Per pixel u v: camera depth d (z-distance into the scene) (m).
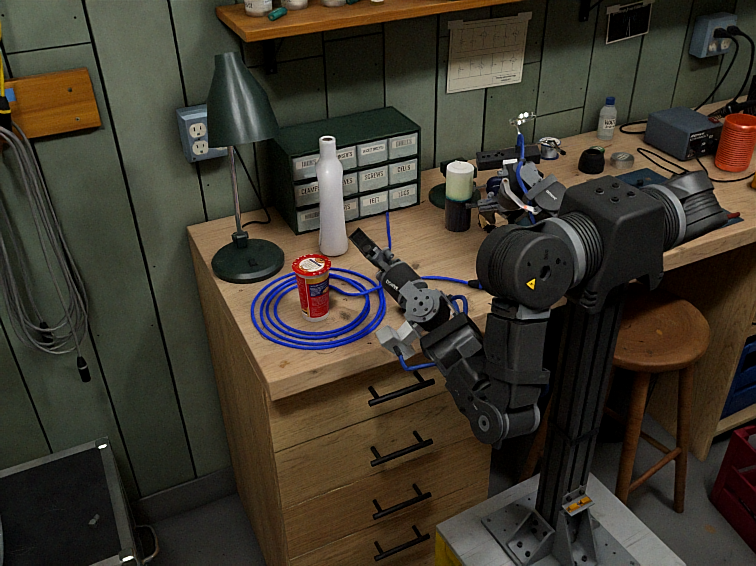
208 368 1.889
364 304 1.397
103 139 1.482
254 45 1.518
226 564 1.963
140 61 1.435
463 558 1.425
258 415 1.407
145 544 2.019
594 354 1.157
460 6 1.450
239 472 1.975
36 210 1.494
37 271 1.560
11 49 1.330
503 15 1.742
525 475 2.063
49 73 1.368
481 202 1.490
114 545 1.481
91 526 1.512
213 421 1.988
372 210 1.666
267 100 1.238
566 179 1.809
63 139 1.449
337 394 1.363
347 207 1.632
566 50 1.875
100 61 1.404
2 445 1.741
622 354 1.631
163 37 1.431
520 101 1.892
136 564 1.465
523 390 1.003
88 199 1.531
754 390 2.207
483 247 1.001
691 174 1.082
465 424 1.580
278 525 1.552
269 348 1.294
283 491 1.434
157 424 1.912
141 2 1.382
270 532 1.705
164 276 1.698
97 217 1.559
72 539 1.494
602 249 0.999
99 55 1.397
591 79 1.959
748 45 2.152
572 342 1.162
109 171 1.521
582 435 1.251
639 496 2.121
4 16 1.300
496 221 1.646
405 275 1.183
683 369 1.782
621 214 0.979
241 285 1.457
